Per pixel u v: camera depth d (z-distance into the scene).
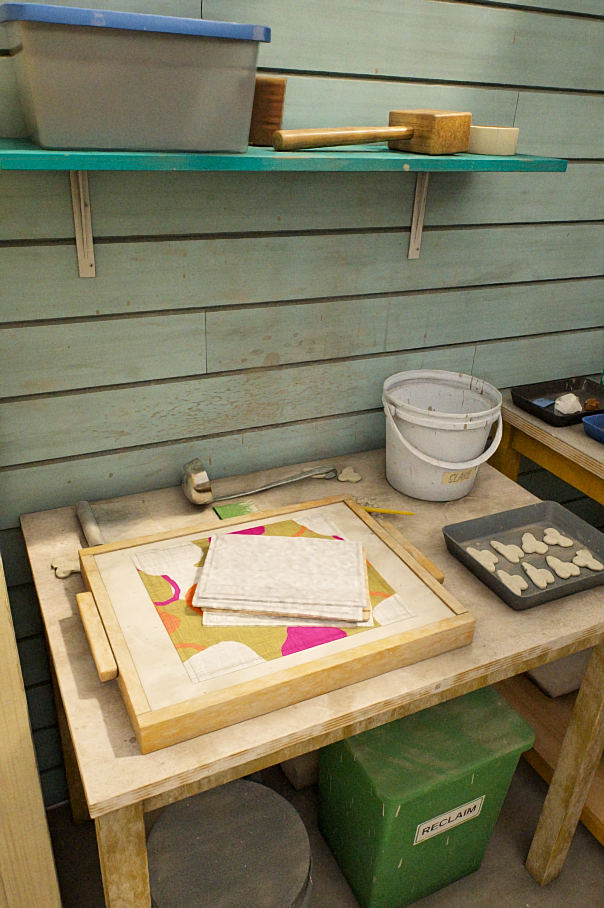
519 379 1.603
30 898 1.047
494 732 1.281
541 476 1.789
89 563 1.023
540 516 1.259
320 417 1.409
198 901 1.136
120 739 0.807
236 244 1.172
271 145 1.051
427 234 1.328
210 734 0.820
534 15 1.229
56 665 0.904
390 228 1.292
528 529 1.240
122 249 1.095
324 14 1.076
